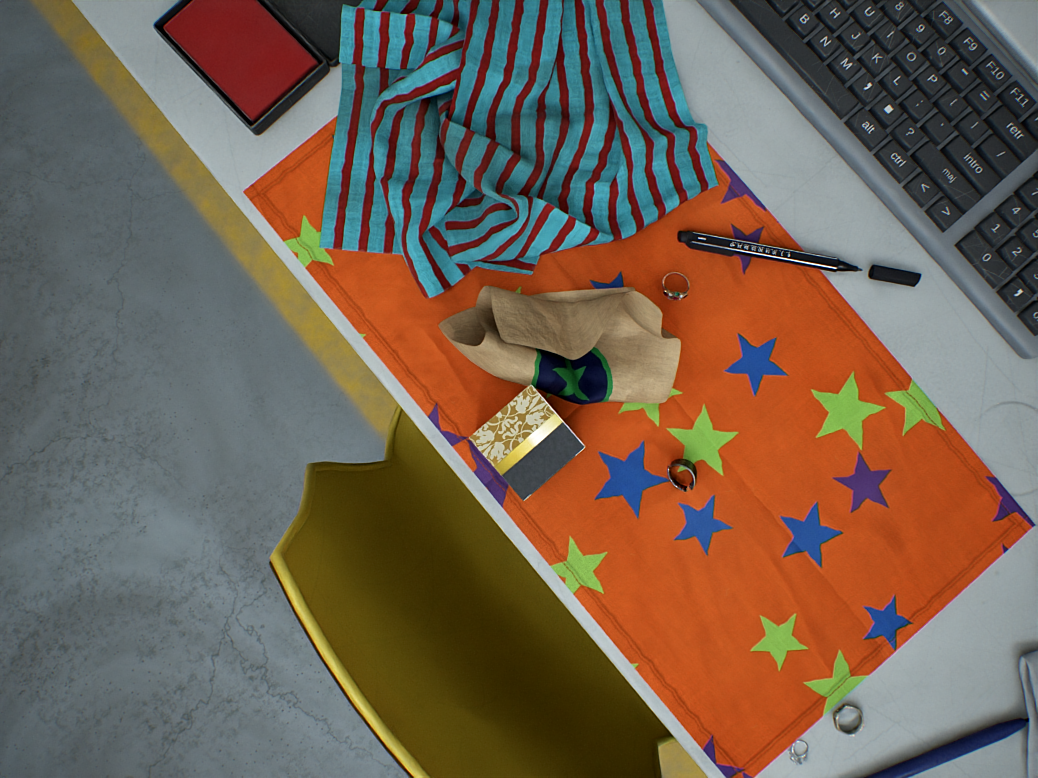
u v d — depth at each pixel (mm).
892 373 548
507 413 493
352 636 515
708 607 535
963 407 547
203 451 1282
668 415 545
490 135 545
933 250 546
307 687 1253
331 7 566
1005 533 539
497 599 783
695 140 553
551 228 533
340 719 1249
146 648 1257
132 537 1271
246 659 1256
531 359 501
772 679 531
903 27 545
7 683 1252
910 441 544
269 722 1249
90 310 1300
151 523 1273
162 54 566
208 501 1276
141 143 1322
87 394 1289
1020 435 545
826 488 541
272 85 550
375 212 555
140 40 567
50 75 1331
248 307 1300
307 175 558
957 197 537
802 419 545
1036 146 537
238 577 1266
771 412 545
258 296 1302
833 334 549
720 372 547
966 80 541
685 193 547
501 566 808
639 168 550
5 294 1302
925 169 542
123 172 1318
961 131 542
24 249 1308
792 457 543
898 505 540
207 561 1268
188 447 1282
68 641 1258
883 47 547
